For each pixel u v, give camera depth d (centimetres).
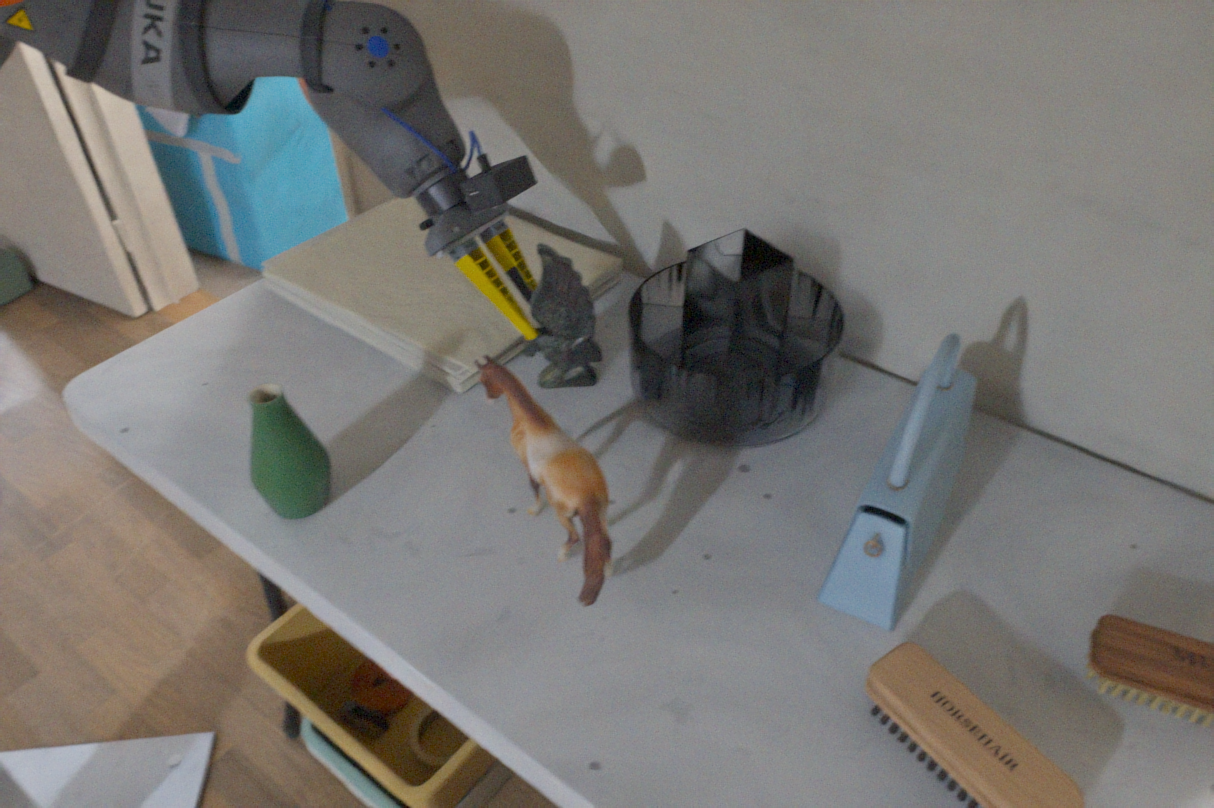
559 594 82.7
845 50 90.5
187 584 178.0
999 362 98.0
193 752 149.7
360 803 143.9
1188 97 74.5
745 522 88.8
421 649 78.5
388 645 78.9
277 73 86.3
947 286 97.1
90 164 228.1
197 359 110.9
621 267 119.5
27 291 258.5
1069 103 80.3
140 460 97.8
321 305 115.7
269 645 127.7
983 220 90.8
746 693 74.6
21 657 166.0
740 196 107.9
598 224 125.5
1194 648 71.2
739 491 92.0
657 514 89.9
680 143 109.4
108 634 169.4
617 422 100.4
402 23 89.2
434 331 108.1
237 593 176.1
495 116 127.0
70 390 106.9
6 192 241.8
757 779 69.0
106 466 204.0
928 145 90.3
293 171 258.2
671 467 94.9
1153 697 73.1
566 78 115.2
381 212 130.7
